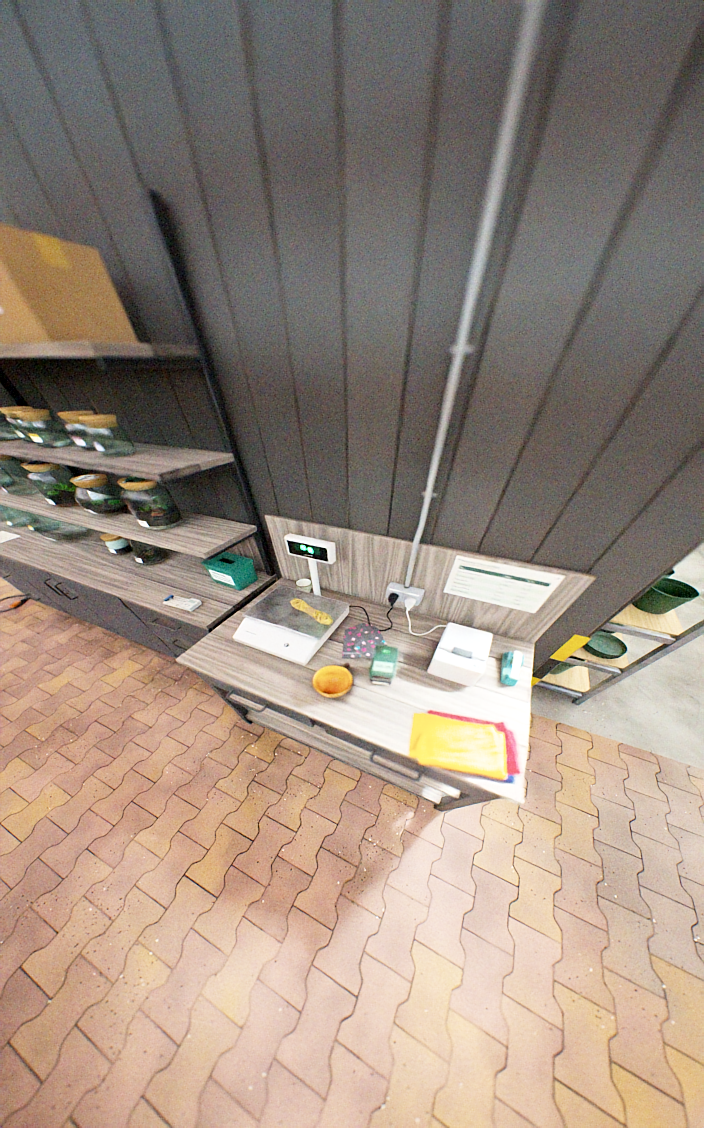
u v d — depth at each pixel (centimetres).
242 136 51.0
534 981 96.7
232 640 112.4
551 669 121.4
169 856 121.0
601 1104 80.6
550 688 174.0
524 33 35.8
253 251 61.6
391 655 88.9
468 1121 78.7
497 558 91.4
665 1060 85.7
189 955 100.8
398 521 97.4
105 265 74.5
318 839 125.5
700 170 38.5
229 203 57.7
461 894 112.5
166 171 57.8
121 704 175.1
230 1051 86.7
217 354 80.1
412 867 118.5
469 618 115.2
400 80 41.9
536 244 47.6
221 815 132.1
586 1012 92.0
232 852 122.1
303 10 40.9
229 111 49.6
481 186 45.6
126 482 104.3
